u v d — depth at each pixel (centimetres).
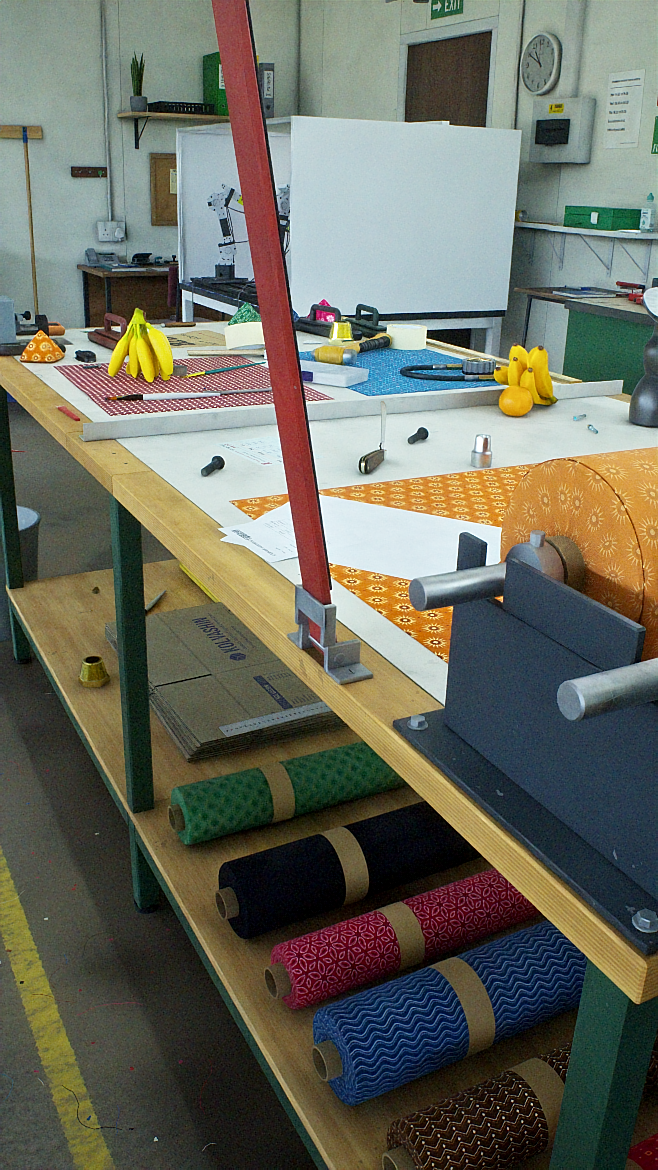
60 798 219.2
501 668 66.9
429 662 85.4
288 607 95.5
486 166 419.2
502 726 67.8
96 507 409.6
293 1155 139.3
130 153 612.9
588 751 60.0
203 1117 144.8
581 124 416.0
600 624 57.4
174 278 562.7
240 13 62.4
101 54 584.9
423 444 155.4
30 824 210.0
